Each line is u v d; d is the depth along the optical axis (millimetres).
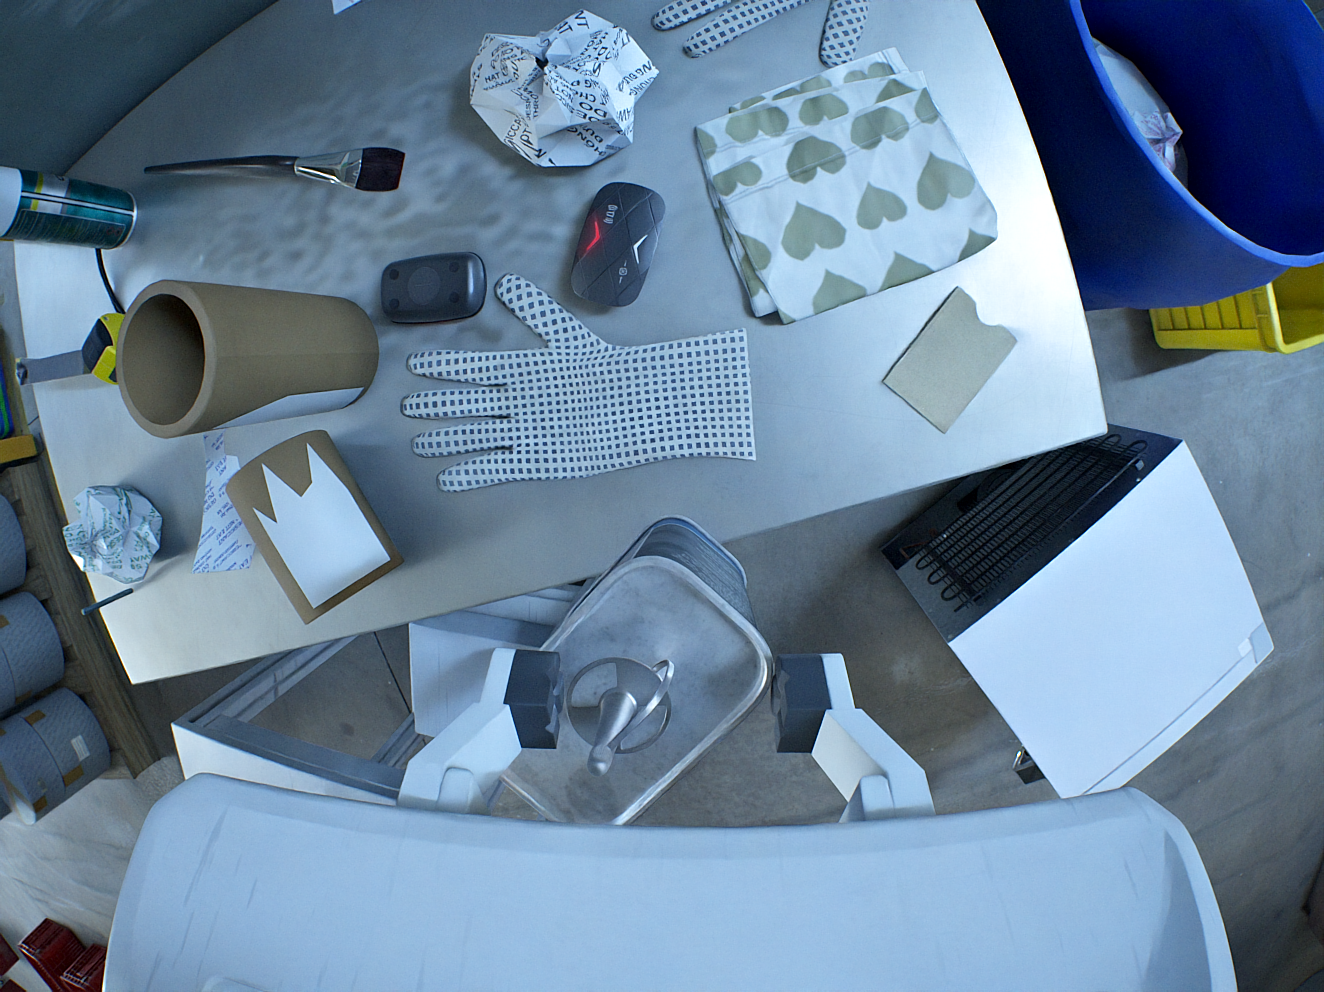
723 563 222
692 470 461
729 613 147
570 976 78
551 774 157
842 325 428
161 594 546
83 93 380
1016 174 389
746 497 461
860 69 381
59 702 1419
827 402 441
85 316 493
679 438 451
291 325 361
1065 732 816
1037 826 94
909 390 430
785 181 403
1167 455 721
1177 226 429
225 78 429
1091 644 785
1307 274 884
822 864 92
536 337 453
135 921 73
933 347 421
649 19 393
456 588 502
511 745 135
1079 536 759
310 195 446
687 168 416
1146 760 816
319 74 423
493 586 498
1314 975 1445
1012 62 462
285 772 592
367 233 448
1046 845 91
